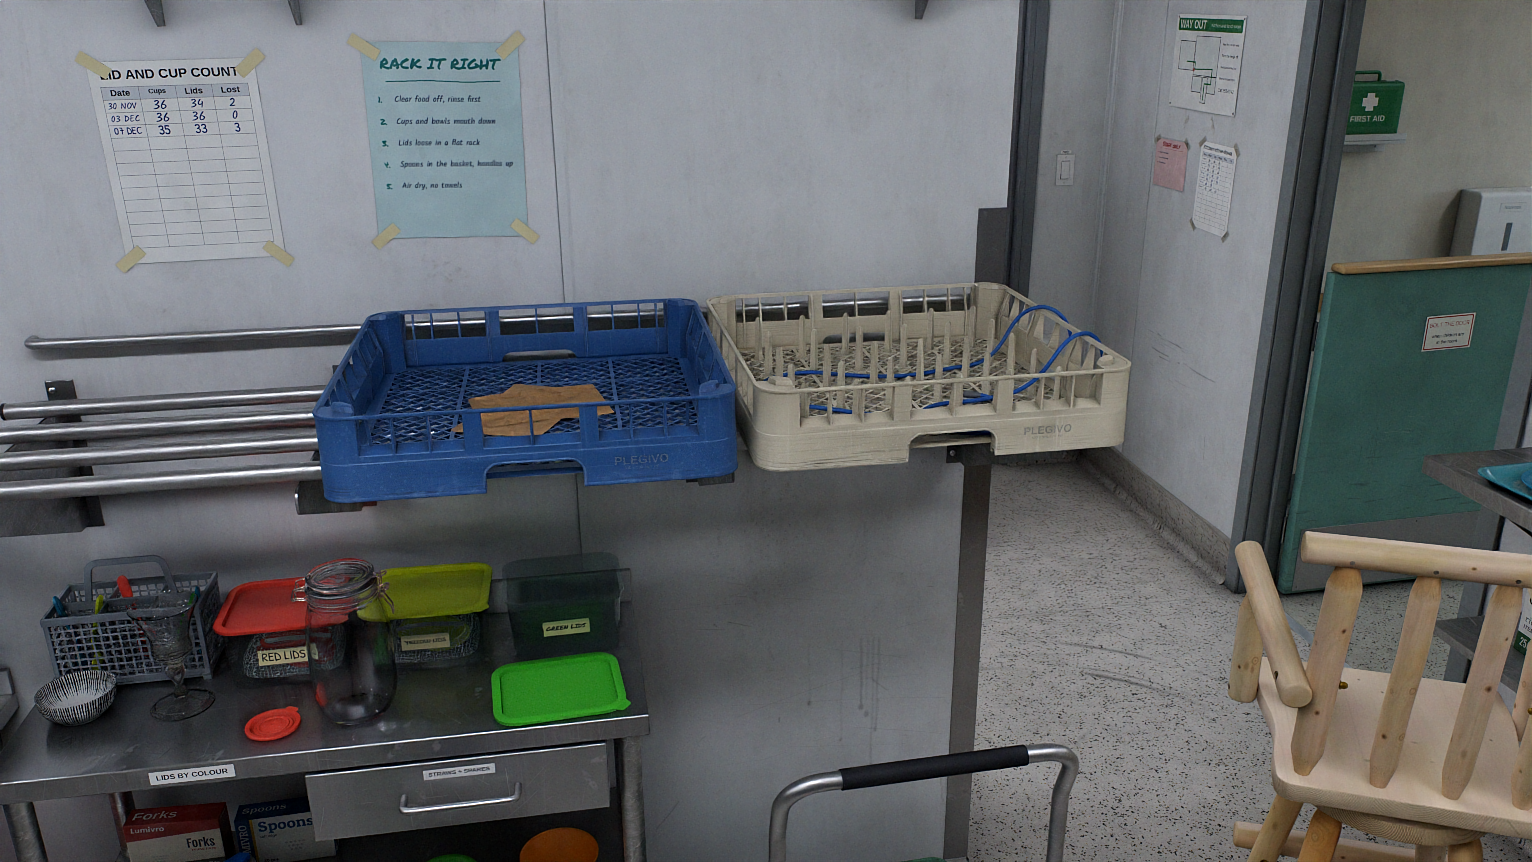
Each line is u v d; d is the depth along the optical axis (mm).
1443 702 2135
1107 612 3757
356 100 1761
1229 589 3893
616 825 2089
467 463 1405
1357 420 3667
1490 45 4105
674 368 1827
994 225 2003
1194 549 4113
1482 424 3776
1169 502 4264
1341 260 4286
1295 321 3562
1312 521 3762
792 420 1461
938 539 2192
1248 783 2942
